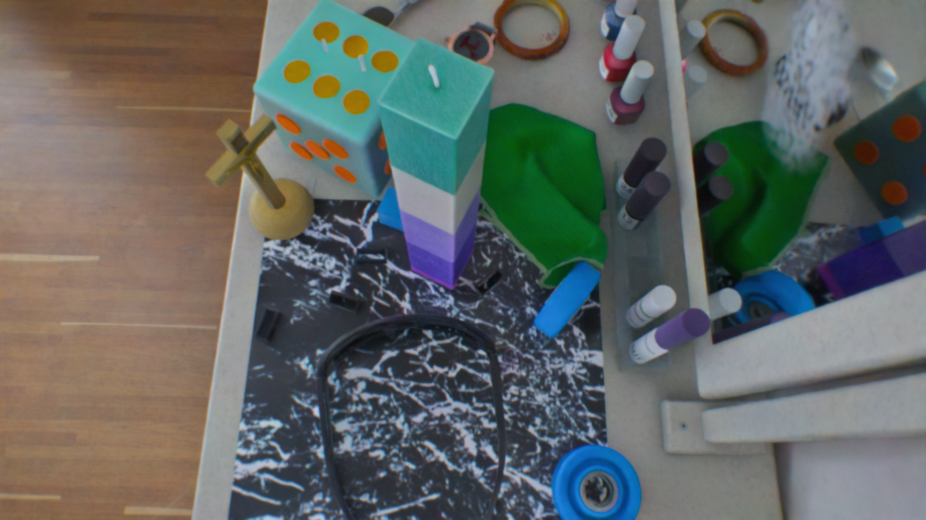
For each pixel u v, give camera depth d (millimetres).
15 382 1198
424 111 266
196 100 1408
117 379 1205
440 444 466
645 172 480
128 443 1167
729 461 469
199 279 1274
